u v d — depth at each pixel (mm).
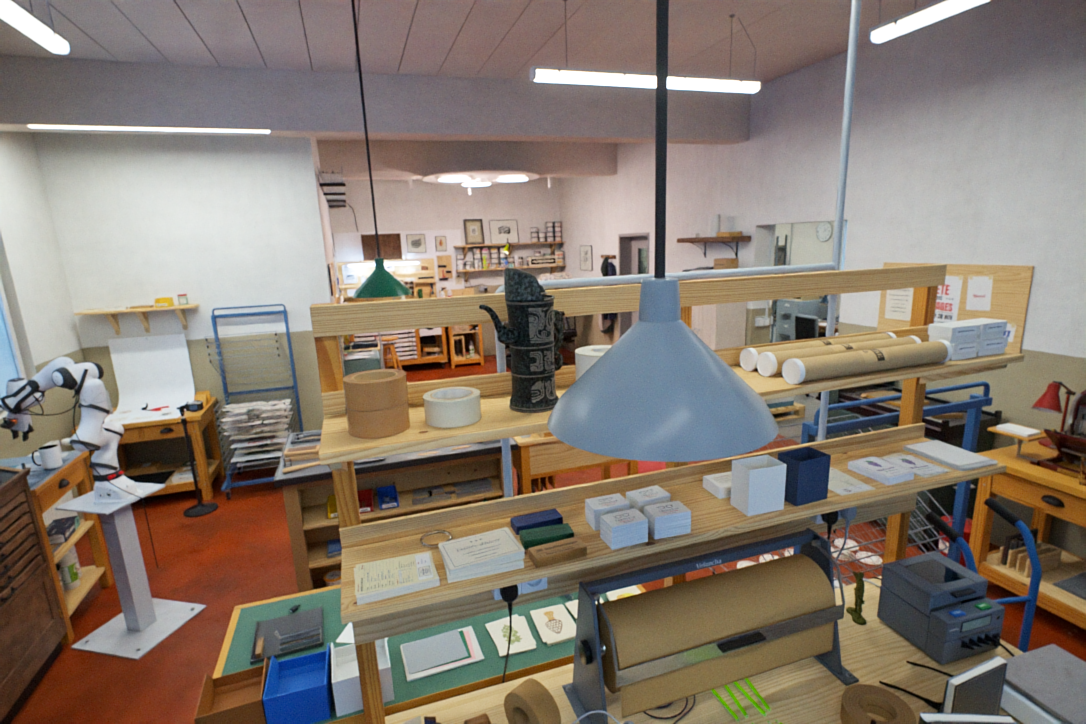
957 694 1175
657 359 761
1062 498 2782
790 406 6382
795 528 1648
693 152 6380
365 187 9370
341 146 6951
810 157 4814
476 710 1418
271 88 4146
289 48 3713
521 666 1559
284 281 5249
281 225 5146
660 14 724
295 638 1669
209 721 1312
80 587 3371
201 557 3927
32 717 2604
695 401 726
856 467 1512
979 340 1441
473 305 1202
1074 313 3169
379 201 9483
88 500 2978
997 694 1236
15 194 4118
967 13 3526
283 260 5210
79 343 4811
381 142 7086
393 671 1558
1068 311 3195
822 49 4314
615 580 1334
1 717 2465
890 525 1841
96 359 4899
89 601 3470
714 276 1401
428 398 1061
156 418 4607
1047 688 1305
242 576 3678
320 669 1570
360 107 4358
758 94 5316
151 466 5009
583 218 9503
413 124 4503
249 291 5172
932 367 1358
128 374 4983
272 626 1762
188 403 4741
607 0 3211
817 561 1508
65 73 3756
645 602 1340
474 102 4617
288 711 1372
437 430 1034
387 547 1225
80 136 4553
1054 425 3320
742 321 5810
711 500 1385
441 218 9862
